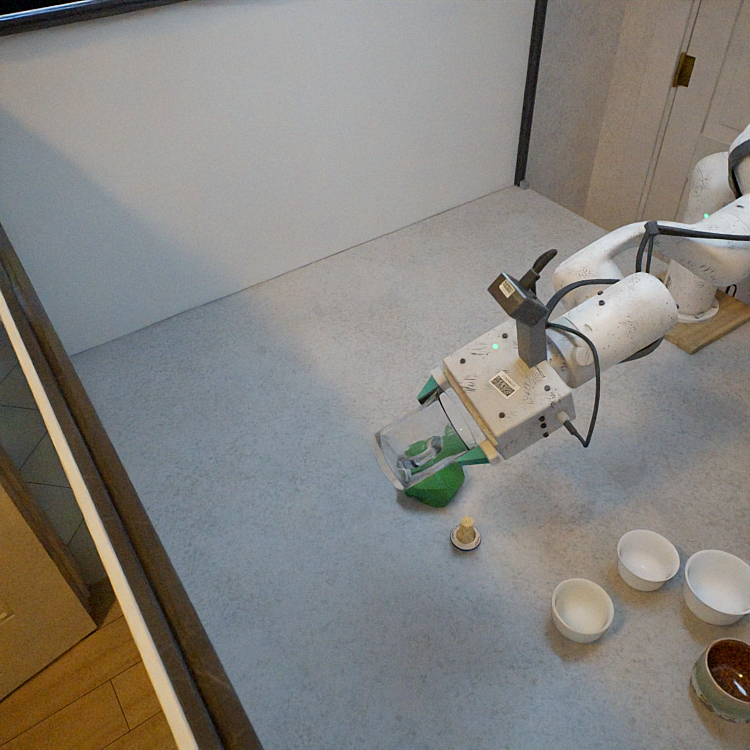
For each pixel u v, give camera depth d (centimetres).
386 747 78.7
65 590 160.9
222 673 26.8
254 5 114.6
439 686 83.5
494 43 147.4
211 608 92.2
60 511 204.6
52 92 105.0
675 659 85.0
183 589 29.6
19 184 109.7
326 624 89.9
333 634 88.9
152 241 128.3
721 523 99.2
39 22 97.8
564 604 89.4
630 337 69.6
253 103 124.2
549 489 104.7
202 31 112.3
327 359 128.8
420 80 142.0
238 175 130.6
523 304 60.2
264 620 90.6
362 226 155.6
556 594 86.7
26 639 159.5
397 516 102.0
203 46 113.7
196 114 119.4
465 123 155.6
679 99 170.8
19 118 104.5
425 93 144.6
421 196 160.7
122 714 160.8
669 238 77.5
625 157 189.7
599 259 76.8
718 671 82.2
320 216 147.2
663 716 80.2
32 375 40.2
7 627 153.5
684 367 123.7
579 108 183.9
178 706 26.0
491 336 73.9
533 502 103.0
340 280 147.8
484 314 137.2
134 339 135.3
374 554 97.4
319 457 111.1
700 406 116.4
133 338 135.6
